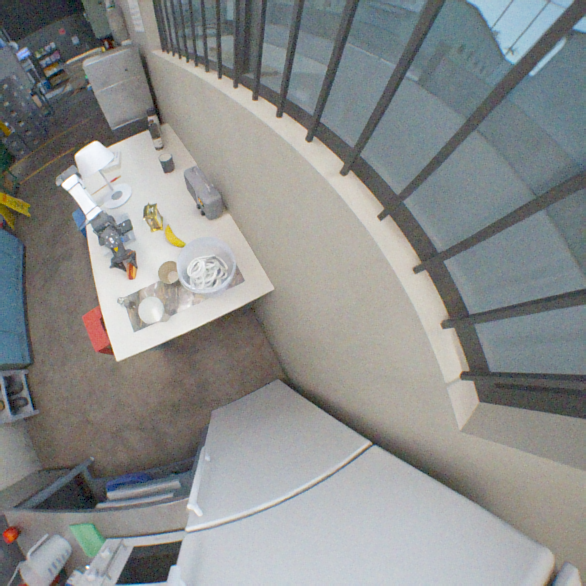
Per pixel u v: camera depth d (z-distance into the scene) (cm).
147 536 35.9
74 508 70.5
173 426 123.3
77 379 134.8
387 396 32.6
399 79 12.3
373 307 31.5
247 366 137.7
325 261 41.6
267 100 40.7
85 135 258.1
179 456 114.4
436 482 12.4
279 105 34.5
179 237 91.1
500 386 11.6
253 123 40.6
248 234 84.0
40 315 154.6
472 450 11.0
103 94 97.3
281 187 44.8
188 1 30.2
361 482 22.7
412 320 23.0
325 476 30.4
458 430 14.2
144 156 113.8
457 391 16.5
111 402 129.1
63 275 168.1
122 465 109.8
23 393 118.6
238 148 54.4
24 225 196.7
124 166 111.7
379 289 28.6
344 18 11.6
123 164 112.5
